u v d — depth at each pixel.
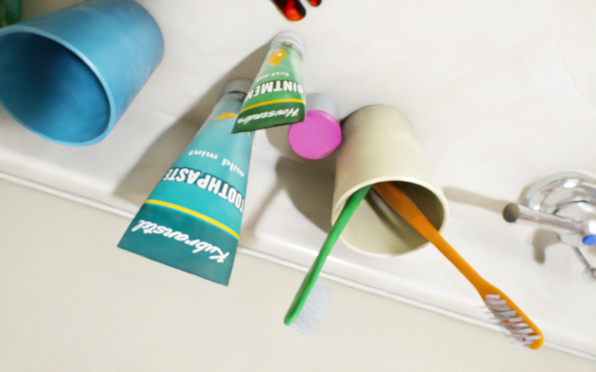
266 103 0.192
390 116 0.272
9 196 0.242
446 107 0.286
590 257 0.379
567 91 0.272
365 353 0.253
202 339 0.221
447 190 0.339
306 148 0.274
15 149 0.242
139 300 0.224
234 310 0.241
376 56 0.266
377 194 0.297
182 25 0.264
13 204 0.239
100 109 0.249
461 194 0.341
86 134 0.227
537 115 0.284
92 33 0.198
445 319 0.303
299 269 0.280
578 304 0.346
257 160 0.325
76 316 0.205
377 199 0.293
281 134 0.316
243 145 0.230
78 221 0.247
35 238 0.228
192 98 0.302
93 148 0.268
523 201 0.337
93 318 0.207
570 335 0.314
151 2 0.256
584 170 0.311
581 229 0.284
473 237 0.361
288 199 0.304
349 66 0.272
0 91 0.206
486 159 0.314
